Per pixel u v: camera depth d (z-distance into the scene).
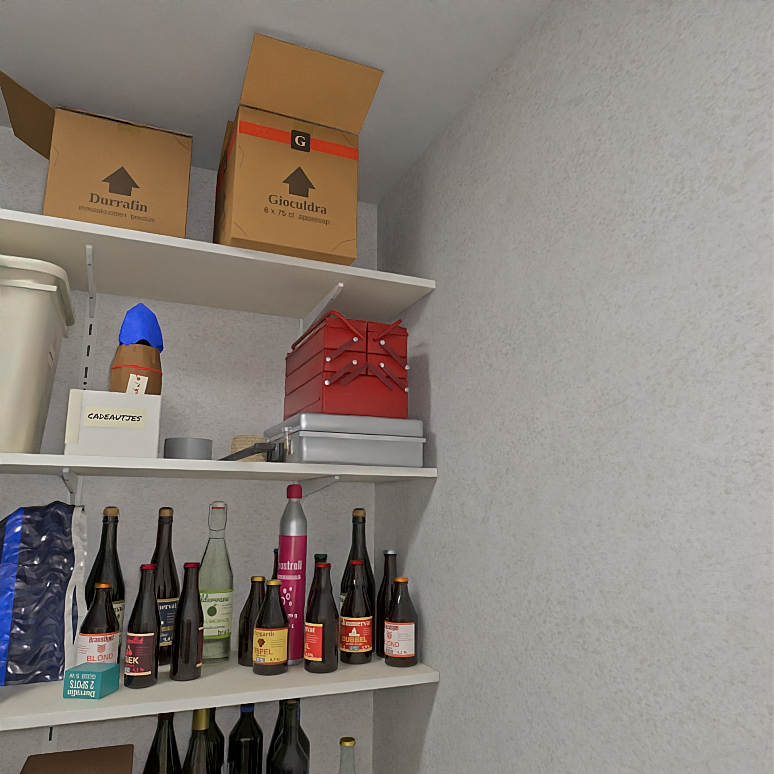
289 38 1.148
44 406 1.211
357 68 1.195
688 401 0.740
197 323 1.515
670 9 0.815
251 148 1.216
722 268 0.711
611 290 0.875
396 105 1.338
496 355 1.137
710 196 0.734
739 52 0.713
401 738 1.364
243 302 1.487
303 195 1.243
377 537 1.580
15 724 0.944
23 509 1.166
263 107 1.235
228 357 1.531
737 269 0.693
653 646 0.758
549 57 1.058
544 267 1.024
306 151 1.263
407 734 1.340
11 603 1.131
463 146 1.321
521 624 1.003
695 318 0.740
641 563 0.786
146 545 1.385
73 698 1.040
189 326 1.507
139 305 1.166
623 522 0.819
